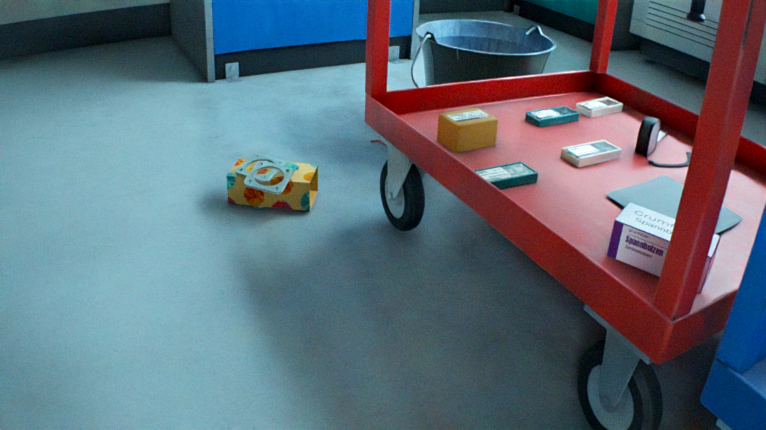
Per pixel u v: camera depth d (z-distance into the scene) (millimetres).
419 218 1062
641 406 632
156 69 1927
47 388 734
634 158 980
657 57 2224
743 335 463
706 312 562
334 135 1486
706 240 505
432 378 796
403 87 1830
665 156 996
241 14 1766
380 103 1059
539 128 1070
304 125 1535
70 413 703
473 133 957
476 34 1535
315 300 930
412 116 1087
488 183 765
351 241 1078
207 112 1595
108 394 737
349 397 762
